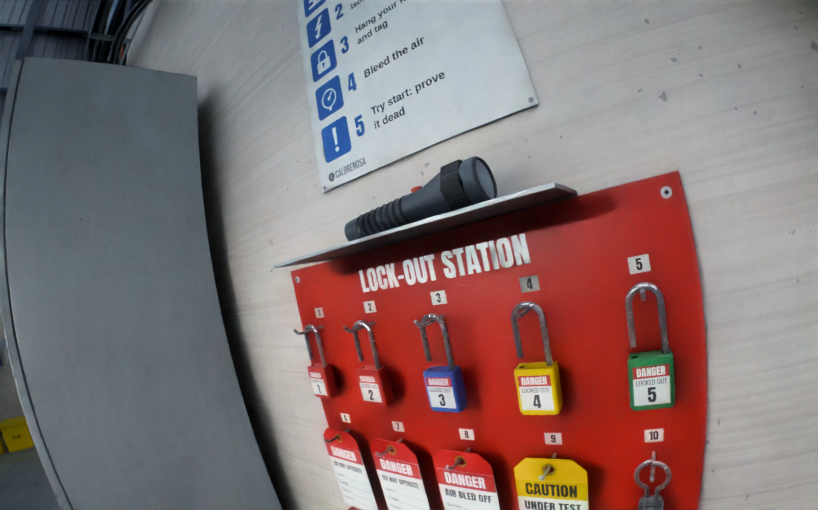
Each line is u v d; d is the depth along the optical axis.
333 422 0.502
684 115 0.228
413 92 0.373
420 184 0.383
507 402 0.337
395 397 0.423
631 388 0.239
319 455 0.549
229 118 0.623
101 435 0.380
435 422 0.391
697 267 0.230
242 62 0.590
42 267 0.361
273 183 0.541
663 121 0.239
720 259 0.222
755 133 0.193
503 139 0.324
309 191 0.490
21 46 3.254
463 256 0.354
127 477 0.389
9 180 0.322
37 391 0.315
